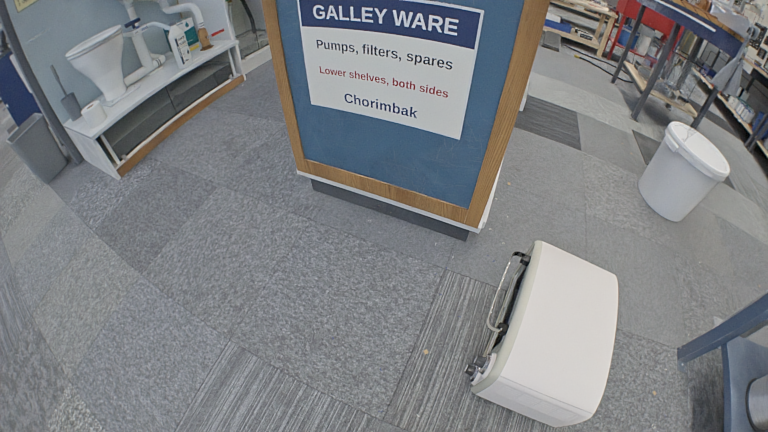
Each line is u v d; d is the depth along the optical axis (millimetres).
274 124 1455
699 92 2847
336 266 965
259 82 1782
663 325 846
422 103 676
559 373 549
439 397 733
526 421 689
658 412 662
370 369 774
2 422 401
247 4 1953
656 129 1762
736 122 2475
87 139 1007
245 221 1061
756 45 1834
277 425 663
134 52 1352
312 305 879
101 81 1037
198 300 858
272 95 1657
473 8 471
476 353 809
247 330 815
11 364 556
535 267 701
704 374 714
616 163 1410
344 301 893
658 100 2181
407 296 912
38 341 653
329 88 736
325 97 764
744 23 683
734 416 450
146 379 679
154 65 1343
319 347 803
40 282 803
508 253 1021
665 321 855
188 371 718
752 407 434
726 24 832
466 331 849
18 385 522
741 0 1863
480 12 470
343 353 797
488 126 657
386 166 881
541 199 1193
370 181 948
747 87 2218
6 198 1115
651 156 1497
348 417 693
